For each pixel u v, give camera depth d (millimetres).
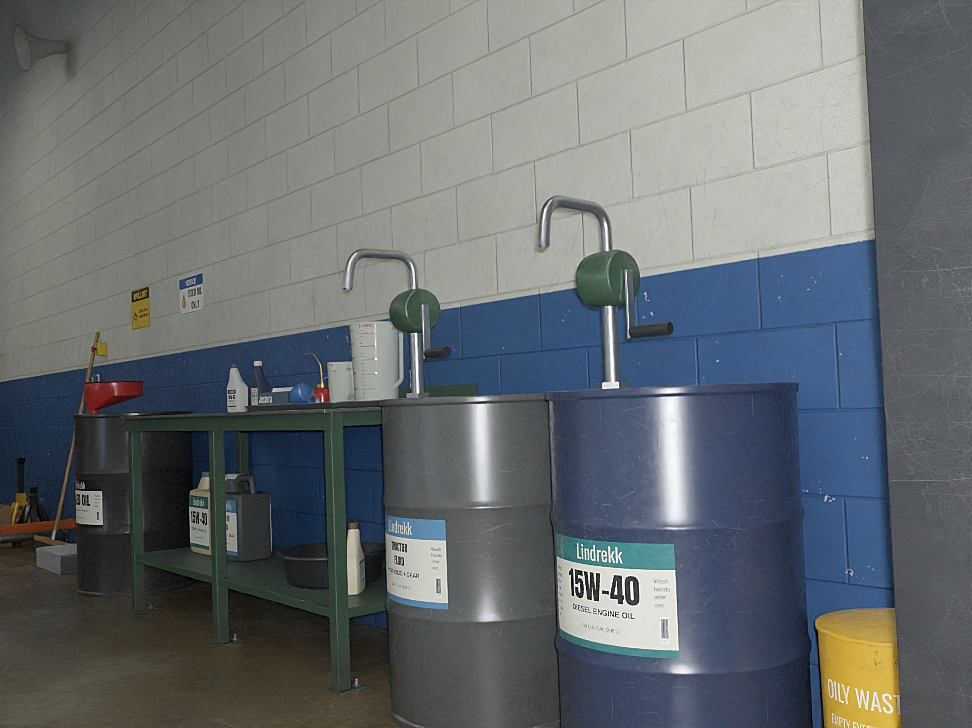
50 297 7196
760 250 2439
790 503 2063
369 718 2686
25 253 7726
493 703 2483
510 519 2512
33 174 7547
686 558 1964
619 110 2808
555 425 2185
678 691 1957
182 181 5281
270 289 4486
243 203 4703
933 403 1144
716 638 1956
